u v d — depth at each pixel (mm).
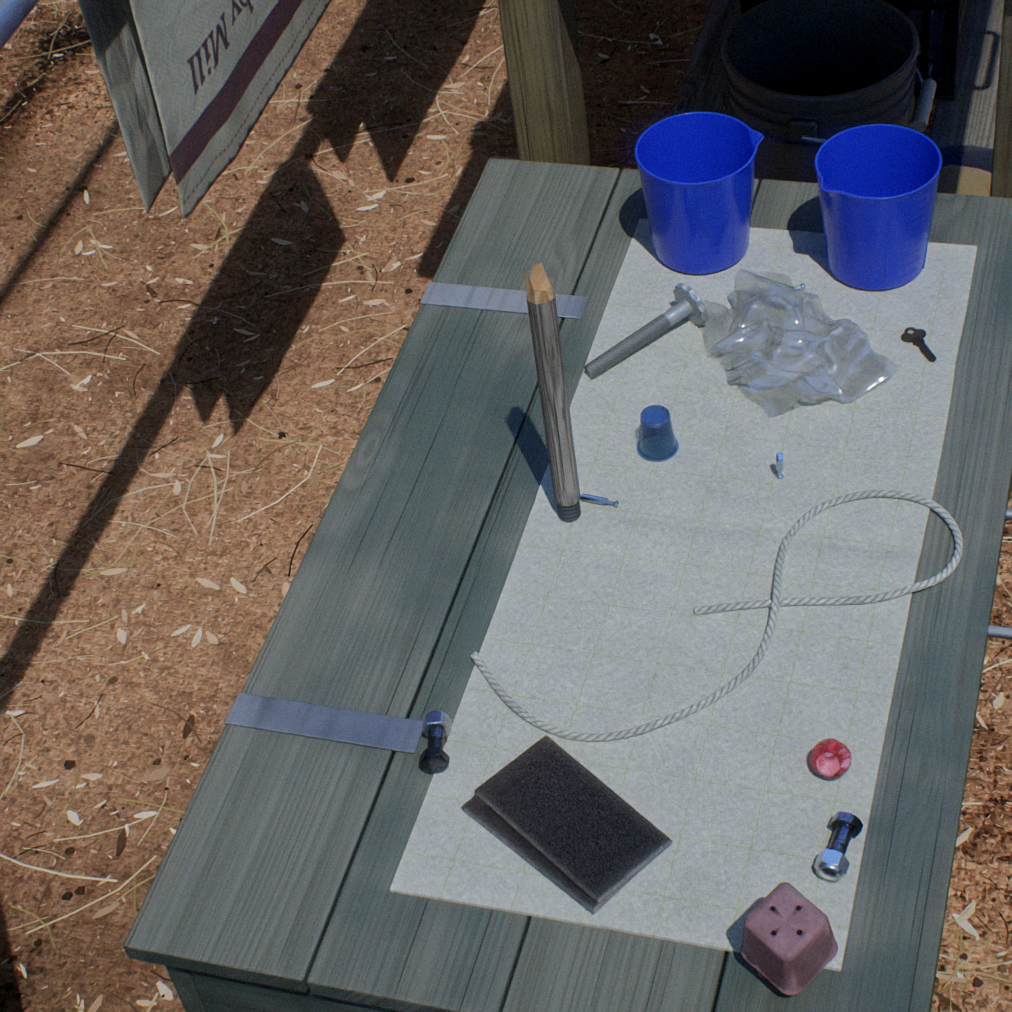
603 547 1800
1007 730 2328
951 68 2822
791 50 2632
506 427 1931
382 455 1922
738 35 2559
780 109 2450
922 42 2724
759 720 1647
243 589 2617
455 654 1738
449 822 1610
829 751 1576
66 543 2712
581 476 1867
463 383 1982
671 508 1824
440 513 1859
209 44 2147
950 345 1938
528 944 1527
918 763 1605
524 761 1626
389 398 1978
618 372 1963
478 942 1533
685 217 1988
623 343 1961
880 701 1648
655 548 1790
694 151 2062
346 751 1676
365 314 2981
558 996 1493
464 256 2122
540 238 2129
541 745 1635
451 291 2080
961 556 1753
